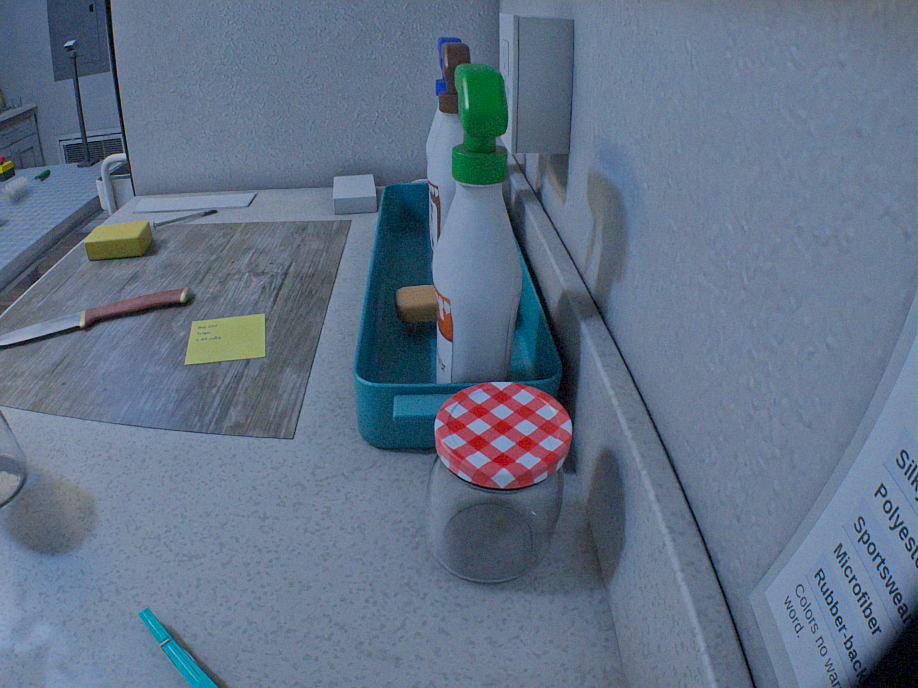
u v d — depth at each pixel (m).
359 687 0.214
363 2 0.770
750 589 0.148
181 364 0.467
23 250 1.019
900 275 0.097
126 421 0.395
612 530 0.260
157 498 0.328
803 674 0.096
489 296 0.330
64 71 2.784
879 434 0.096
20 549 0.268
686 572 0.176
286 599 0.264
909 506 0.078
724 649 0.139
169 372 0.456
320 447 0.379
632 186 0.304
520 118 0.432
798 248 0.147
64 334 0.508
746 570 0.154
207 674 0.214
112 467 0.350
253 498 0.334
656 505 0.212
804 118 0.138
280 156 0.878
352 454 0.373
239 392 0.434
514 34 0.402
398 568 0.285
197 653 0.226
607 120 0.341
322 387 0.442
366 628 0.248
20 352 0.474
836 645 0.087
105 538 0.290
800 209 0.145
